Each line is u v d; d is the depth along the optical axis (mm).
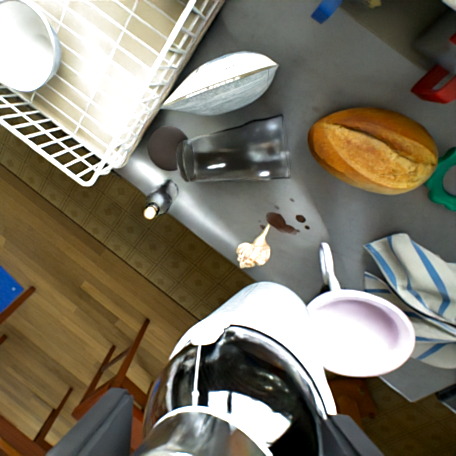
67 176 1554
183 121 468
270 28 393
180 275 1562
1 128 1571
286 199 464
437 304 420
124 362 1475
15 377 2353
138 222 1525
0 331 2199
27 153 1578
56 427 2431
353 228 450
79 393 2179
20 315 2066
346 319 348
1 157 1638
